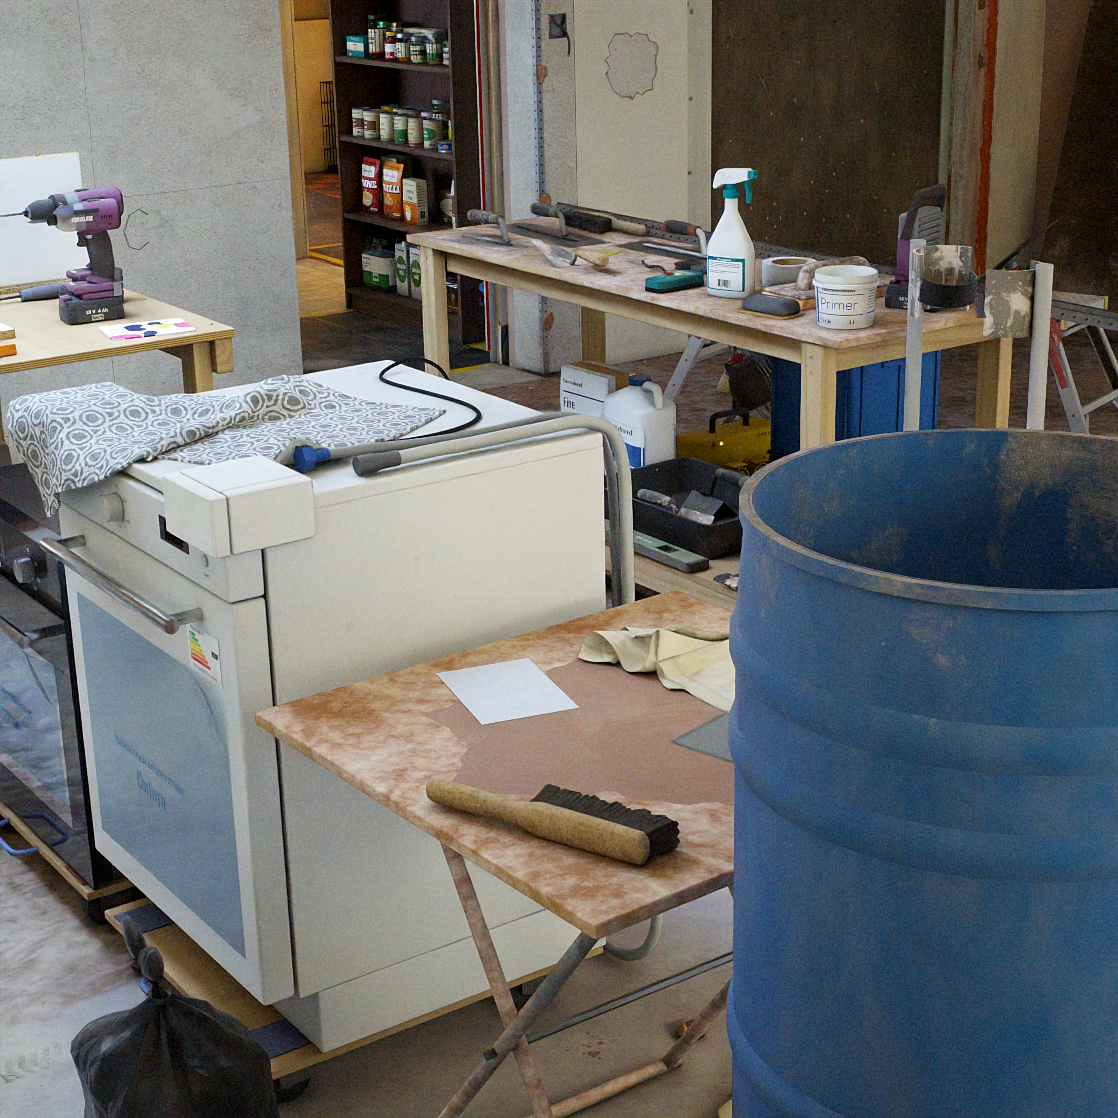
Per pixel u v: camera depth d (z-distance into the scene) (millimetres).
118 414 2859
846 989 1626
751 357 5832
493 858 2051
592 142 6845
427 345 5054
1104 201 7692
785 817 1636
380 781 2233
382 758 2291
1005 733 1488
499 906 2910
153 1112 2315
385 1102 2852
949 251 3751
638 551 4523
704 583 4356
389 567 2642
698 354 6330
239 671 2552
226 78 6005
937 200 4008
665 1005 3080
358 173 8058
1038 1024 1567
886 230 7807
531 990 3071
